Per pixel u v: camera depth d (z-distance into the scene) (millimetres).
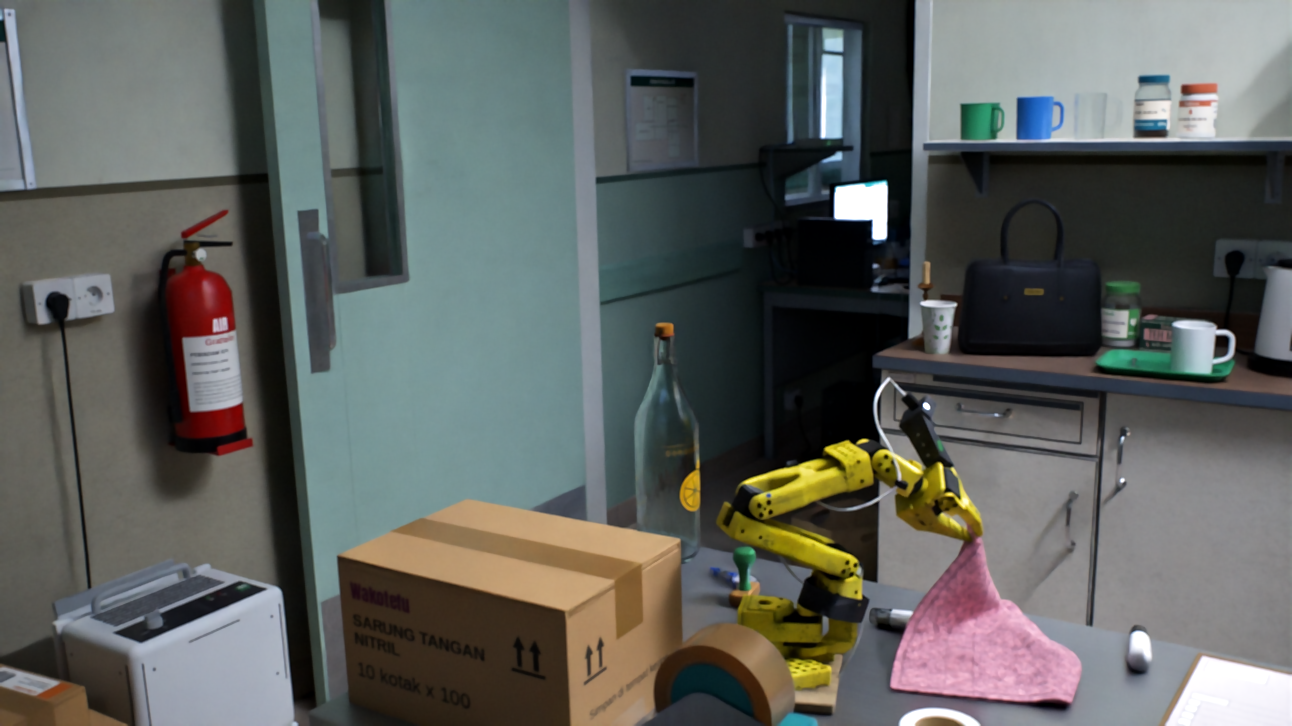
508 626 1060
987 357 2561
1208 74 2546
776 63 4809
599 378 3800
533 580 1088
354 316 2840
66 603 2229
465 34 3067
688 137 4288
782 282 4859
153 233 2526
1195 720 1116
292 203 2652
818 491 1155
